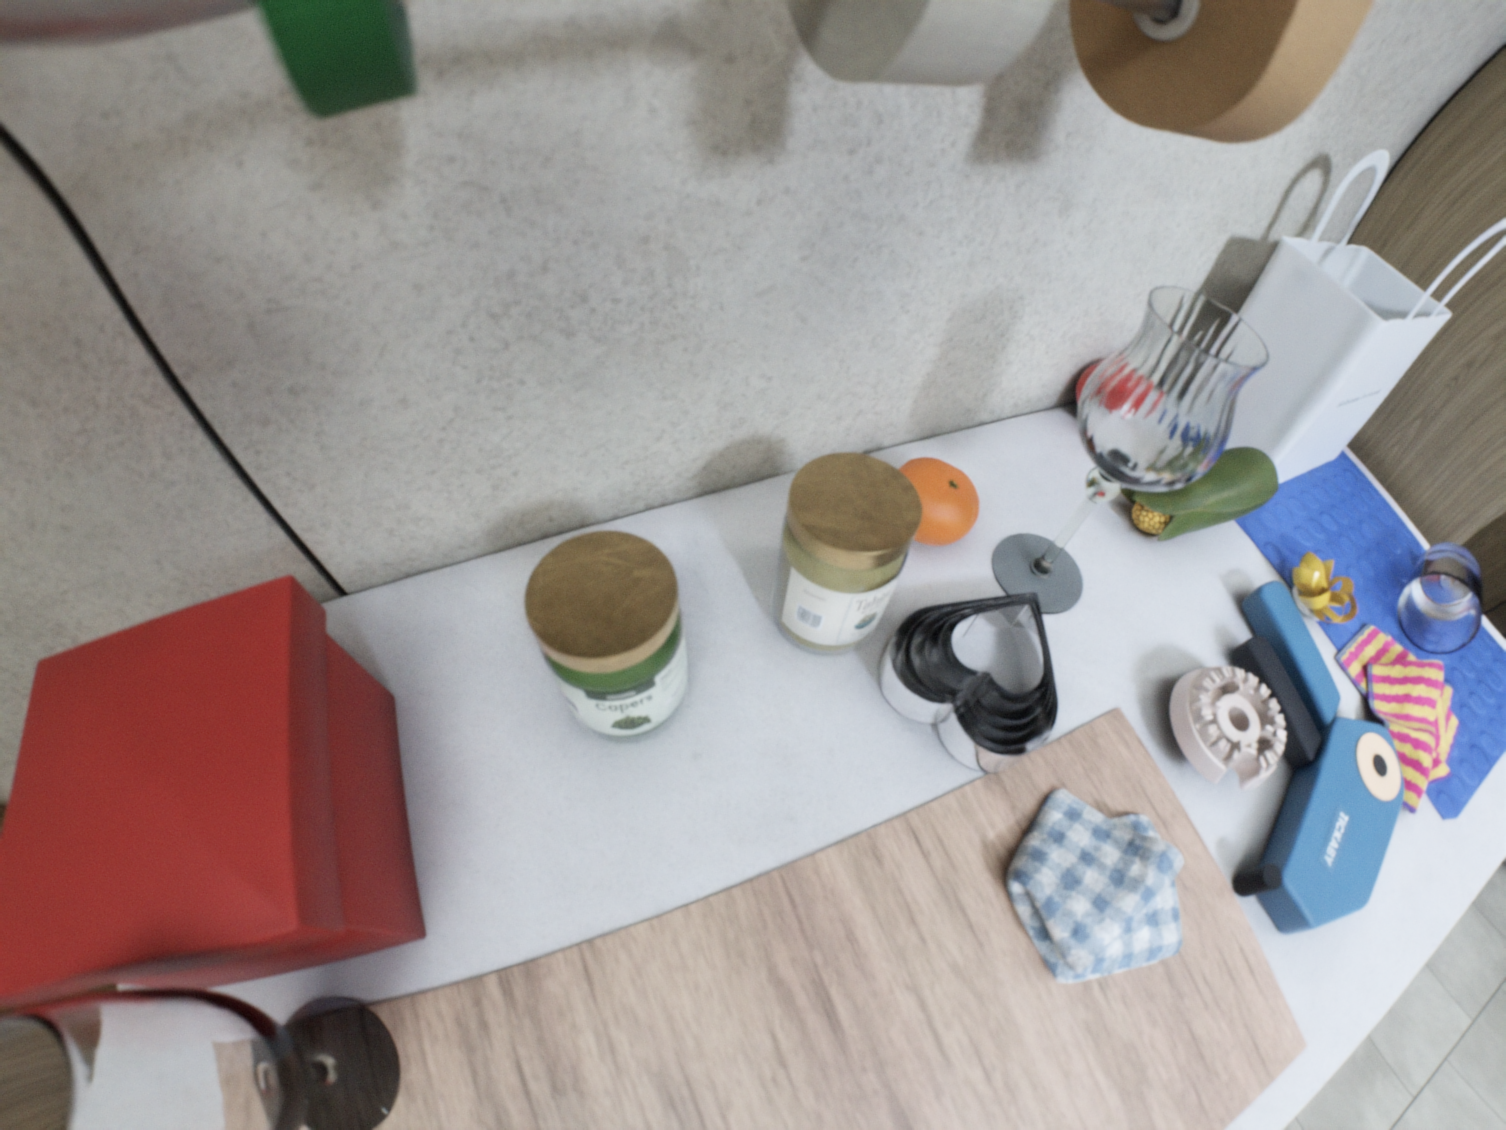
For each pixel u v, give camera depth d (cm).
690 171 26.9
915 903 30.3
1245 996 26.3
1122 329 49.3
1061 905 27.5
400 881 27.9
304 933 18.2
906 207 32.5
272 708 22.0
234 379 25.6
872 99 26.6
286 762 20.8
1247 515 47.9
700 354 36.1
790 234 31.6
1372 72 31.6
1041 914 27.8
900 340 41.2
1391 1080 82.2
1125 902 27.0
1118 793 33.8
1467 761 33.7
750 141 26.6
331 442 30.8
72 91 13.9
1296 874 27.6
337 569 38.3
